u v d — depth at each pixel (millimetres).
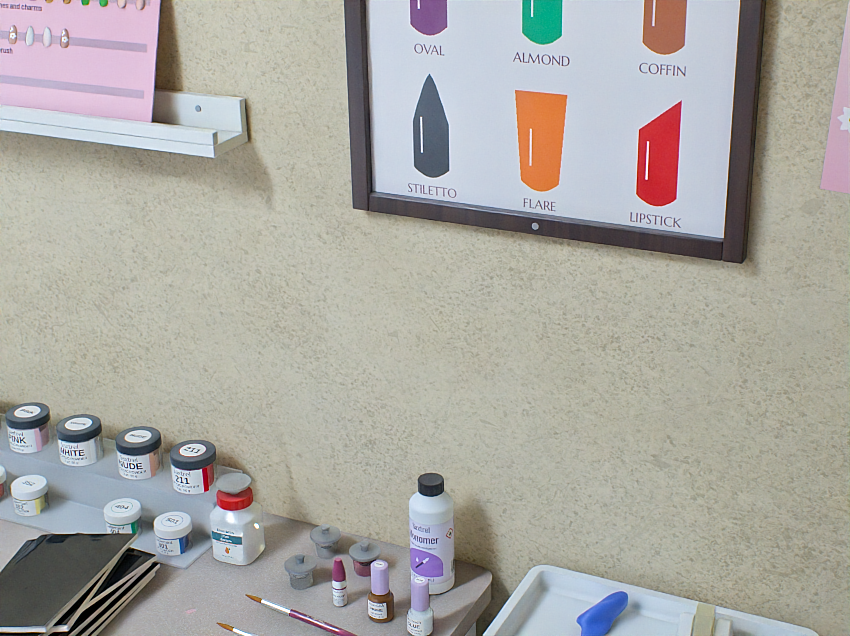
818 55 1353
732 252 1446
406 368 1709
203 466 1819
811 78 1364
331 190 1660
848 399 1471
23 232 1908
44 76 1728
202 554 1807
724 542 1603
